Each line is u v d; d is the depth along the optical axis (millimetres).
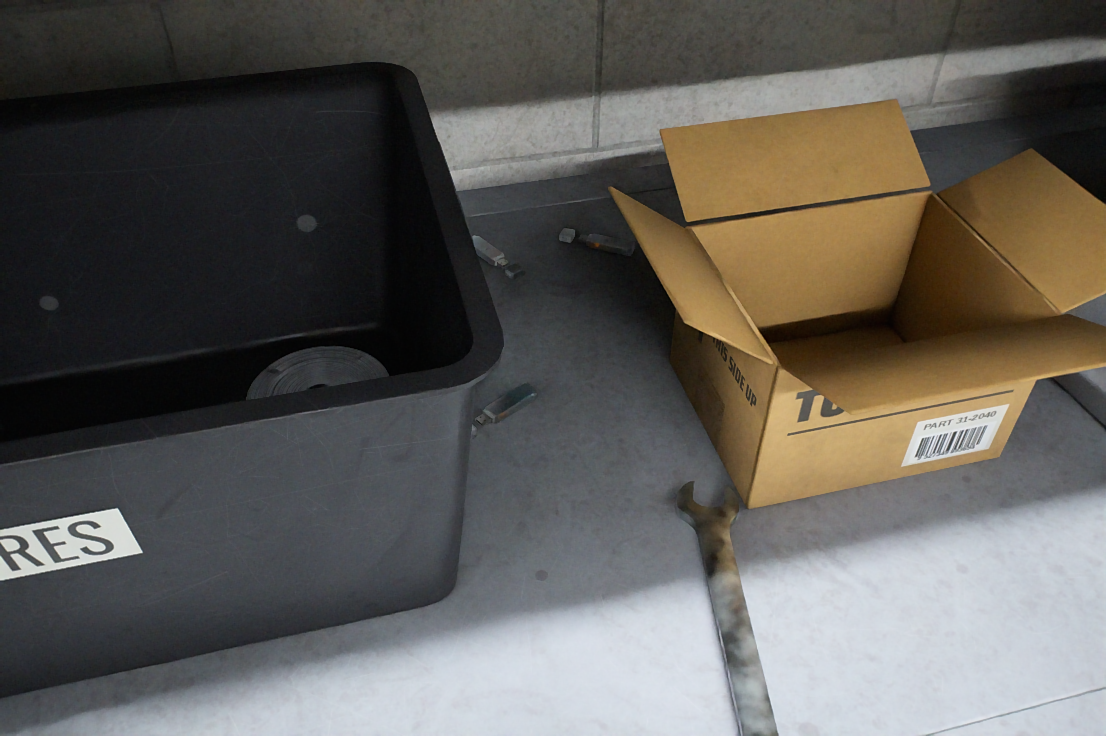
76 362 741
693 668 558
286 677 554
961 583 603
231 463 439
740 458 644
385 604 570
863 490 661
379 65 672
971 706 540
